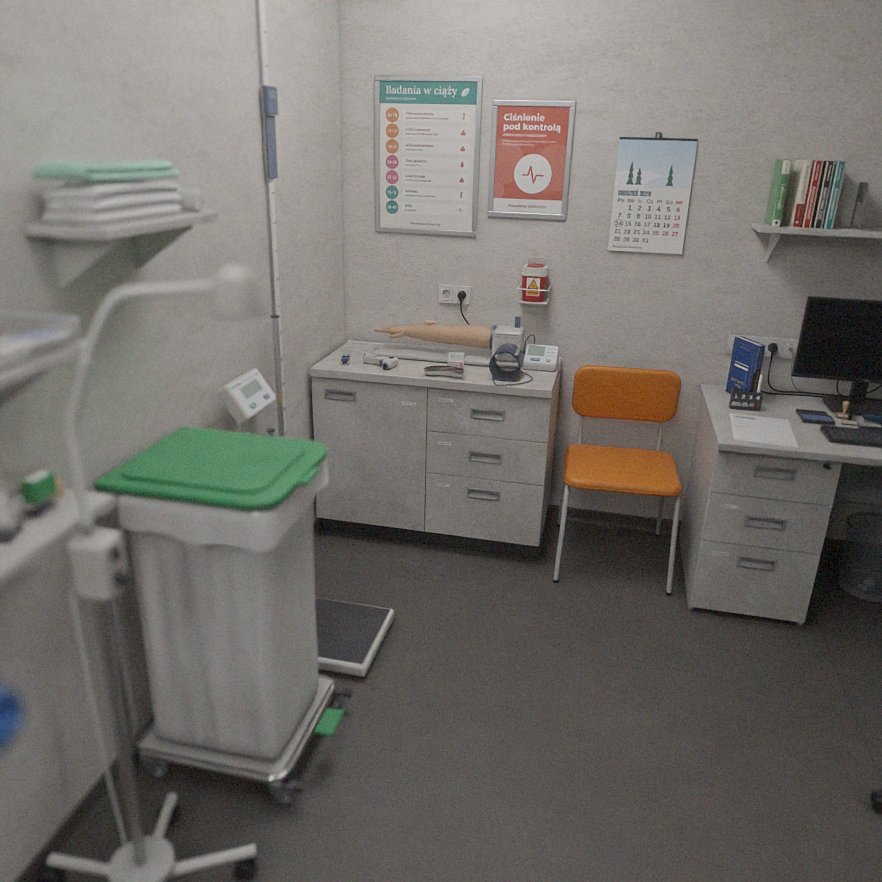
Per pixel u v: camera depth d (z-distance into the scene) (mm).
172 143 2066
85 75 1710
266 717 1988
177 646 1966
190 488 1774
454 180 3235
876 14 2716
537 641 2772
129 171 1717
